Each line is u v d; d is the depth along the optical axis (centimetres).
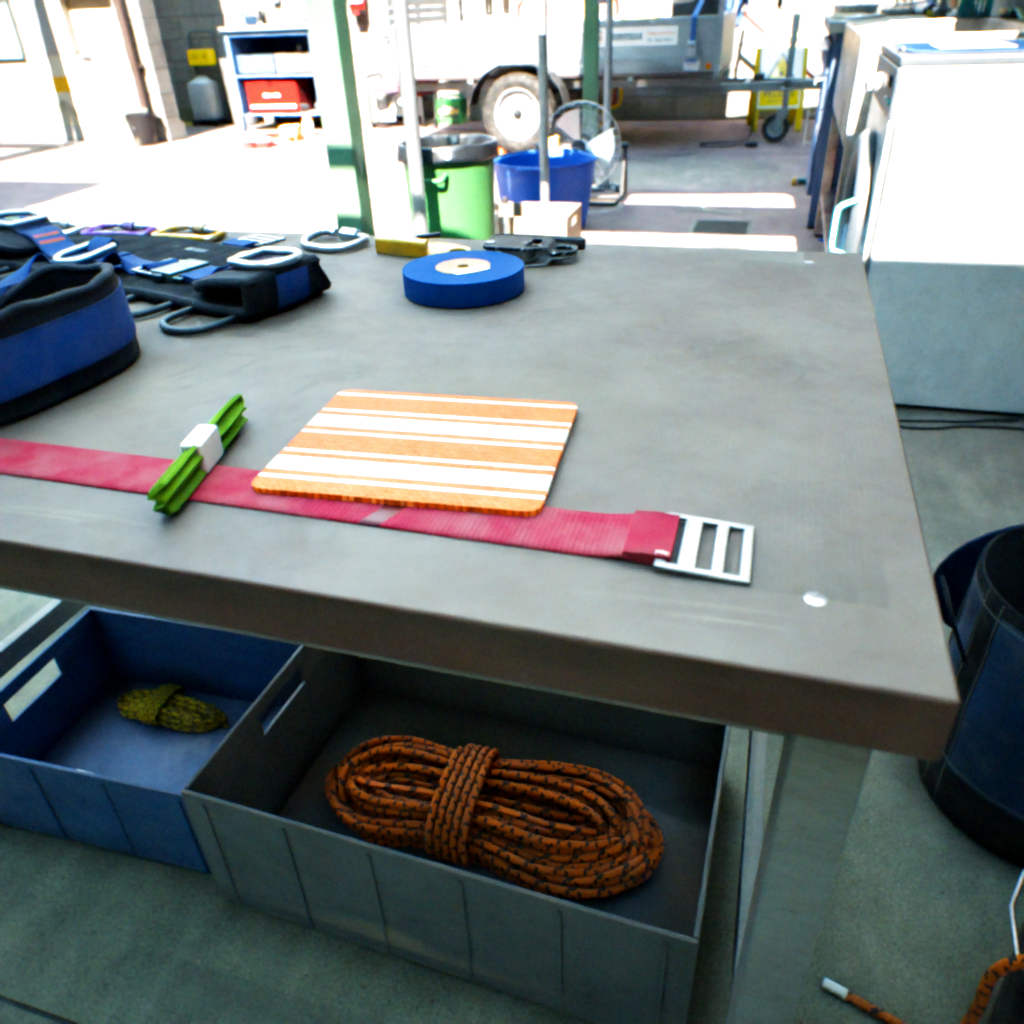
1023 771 99.1
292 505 51.1
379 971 97.9
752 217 418.0
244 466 56.1
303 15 788.8
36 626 129.1
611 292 86.1
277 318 83.1
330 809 116.3
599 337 74.8
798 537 46.2
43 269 75.6
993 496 182.8
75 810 109.2
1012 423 212.5
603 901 102.8
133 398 67.0
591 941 82.7
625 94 757.3
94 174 619.5
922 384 217.0
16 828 117.4
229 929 103.2
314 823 114.4
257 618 46.1
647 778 118.7
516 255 96.2
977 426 210.7
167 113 756.1
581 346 73.1
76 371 67.3
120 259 93.0
